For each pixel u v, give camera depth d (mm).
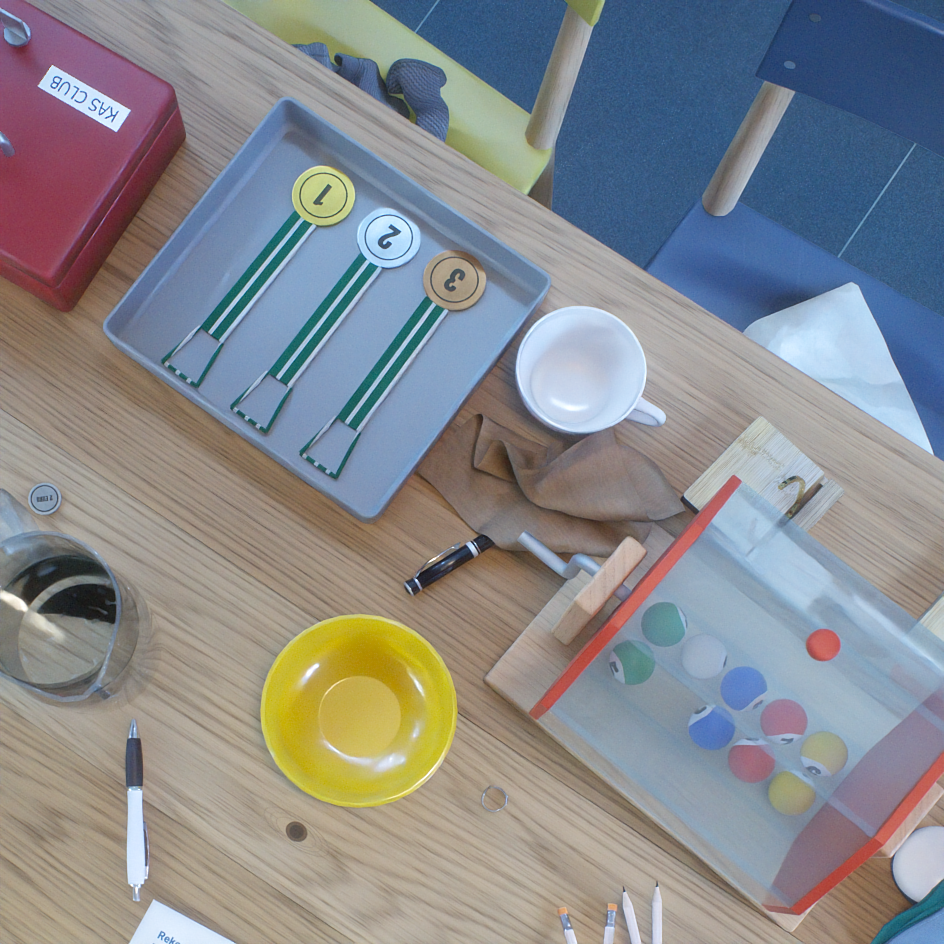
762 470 1295
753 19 2150
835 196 2121
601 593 1121
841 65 1364
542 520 1282
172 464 1310
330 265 1326
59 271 1250
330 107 1347
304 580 1299
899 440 1314
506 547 1279
